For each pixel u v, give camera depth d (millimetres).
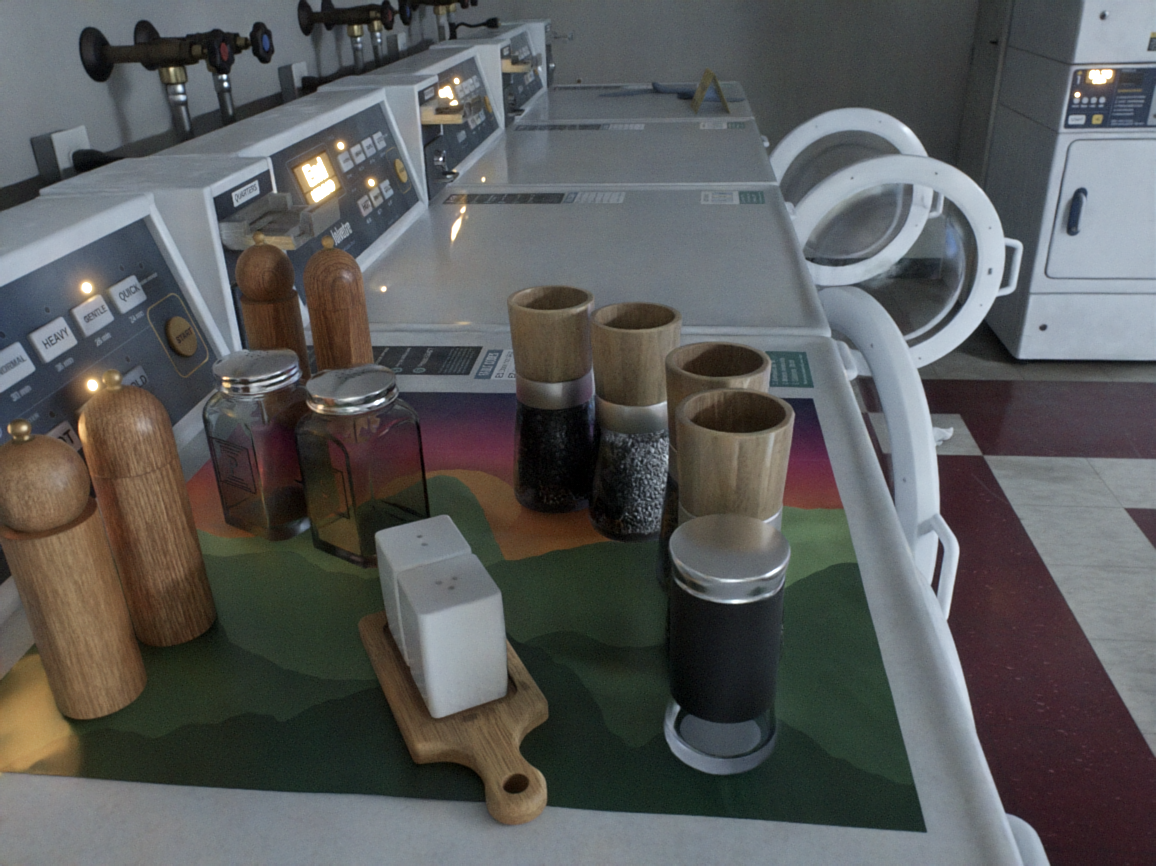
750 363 545
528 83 2525
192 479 732
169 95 1310
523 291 648
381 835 431
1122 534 2631
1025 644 2234
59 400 673
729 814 434
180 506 531
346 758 471
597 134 2068
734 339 957
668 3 4262
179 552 535
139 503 512
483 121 1982
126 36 1378
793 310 1034
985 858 409
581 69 4422
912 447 1160
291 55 1948
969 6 4142
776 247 1252
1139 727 1990
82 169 1207
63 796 457
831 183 2180
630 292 1105
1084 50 3151
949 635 672
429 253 1275
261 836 432
